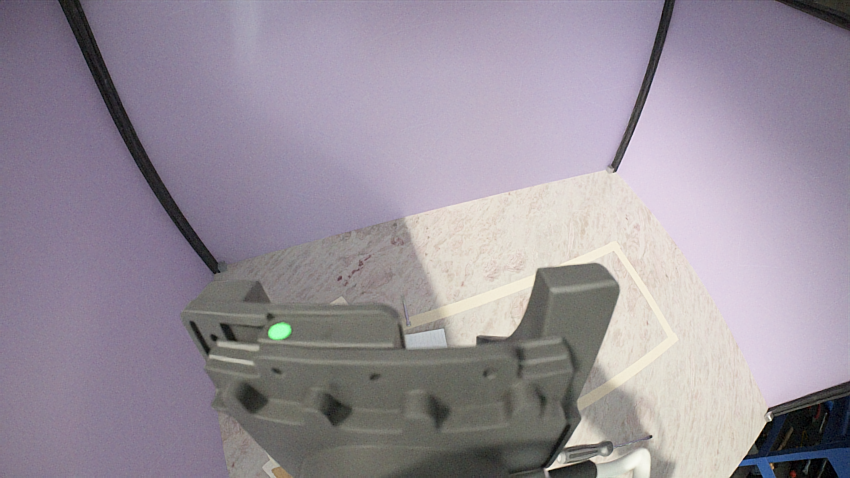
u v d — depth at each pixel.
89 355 0.182
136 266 0.332
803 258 0.279
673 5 0.414
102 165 0.265
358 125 0.516
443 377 0.052
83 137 0.218
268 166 0.509
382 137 0.551
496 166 0.702
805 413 0.472
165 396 0.302
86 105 0.217
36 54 0.114
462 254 0.665
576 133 0.698
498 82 0.531
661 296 0.577
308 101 0.449
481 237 0.693
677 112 0.556
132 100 0.299
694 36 0.407
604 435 0.406
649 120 0.660
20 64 0.098
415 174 0.645
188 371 0.394
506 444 0.055
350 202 0.643
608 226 0.713
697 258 0.601
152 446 0.222
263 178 0.523
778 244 0.341
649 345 0.507
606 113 0.672
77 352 0.165
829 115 0.177
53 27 0.126
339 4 0.345
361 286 0.617
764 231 0.377
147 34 0.243
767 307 0.375
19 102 0.106
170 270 0.436
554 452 0.094
